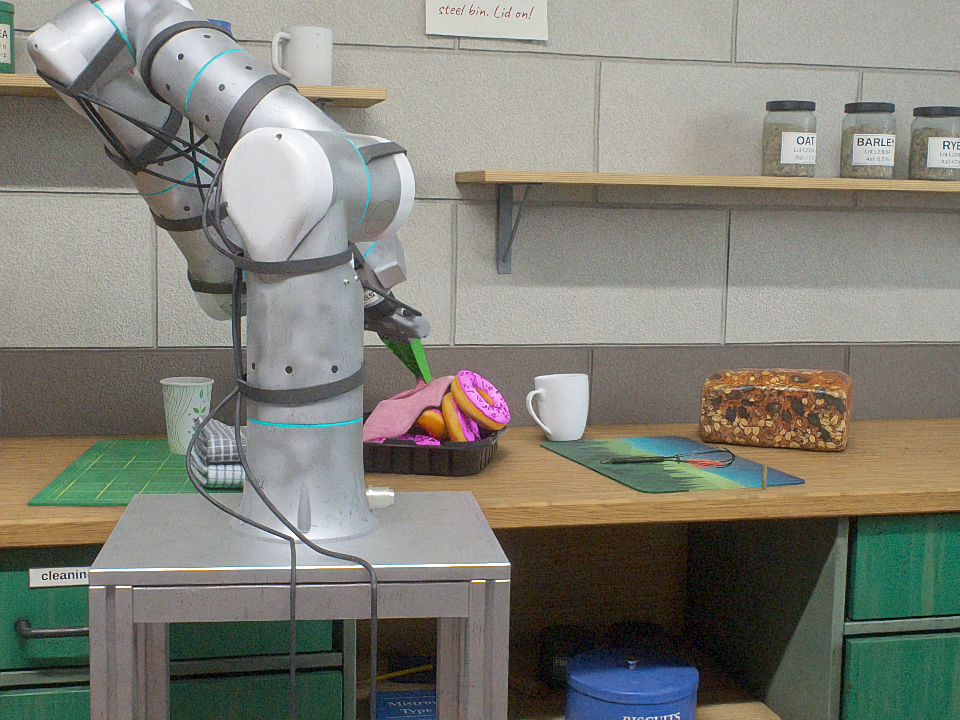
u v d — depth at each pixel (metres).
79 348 2.158
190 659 1.701
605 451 2.101
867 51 2.409
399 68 2.223
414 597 1.303
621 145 2.325
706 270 2.388
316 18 2.183
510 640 2.367
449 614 1.310
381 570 1.294
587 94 2.301
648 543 2.406
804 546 1.976
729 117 2.364
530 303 2.321
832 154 2.417
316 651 1.740
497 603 1.312
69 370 2.158
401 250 1.933
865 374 2.482
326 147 1.358
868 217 2.447
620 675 1.973
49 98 2.104
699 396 2.412
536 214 2.305
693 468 1.979
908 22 2.421
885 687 1.903
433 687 2.155
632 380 2.379
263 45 2.169
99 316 2.160
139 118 1.635
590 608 2.395
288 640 1.718
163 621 1.276
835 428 2.130
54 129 2.111
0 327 2.127
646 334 2.376
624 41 2.305
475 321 2.302
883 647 1.895
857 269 2.454
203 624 1.690
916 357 2.502
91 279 2.150
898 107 2.436
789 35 2.372
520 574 2.357
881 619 1.920
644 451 2.107
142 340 2.179
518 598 2.361
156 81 1.528
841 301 2.454
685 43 2.330
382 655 2.301
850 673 1.889
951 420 2.492
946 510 1.886
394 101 2.227
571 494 1.800
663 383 2.393
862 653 1.888
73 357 2.158
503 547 2.344
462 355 2.304
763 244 2.407
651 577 2.415
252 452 1.401
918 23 2.425
